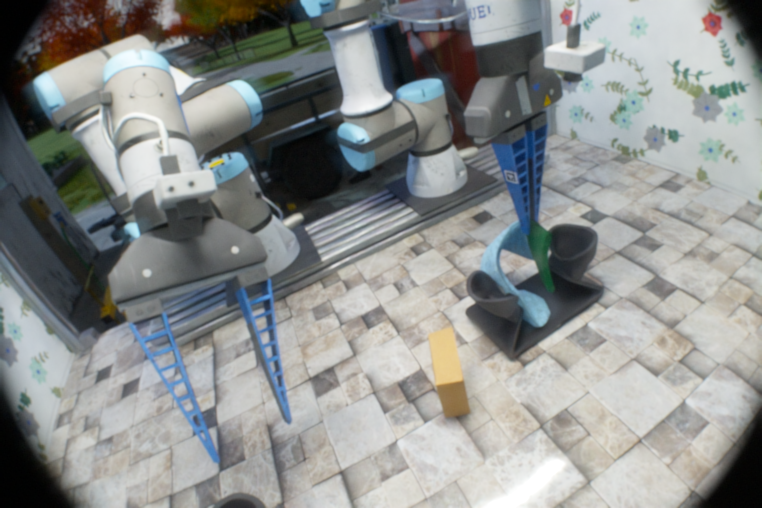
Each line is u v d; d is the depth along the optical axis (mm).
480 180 732
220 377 536
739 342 363
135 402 530
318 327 573
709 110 549
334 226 742
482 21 296
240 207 585
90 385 585
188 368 567
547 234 390
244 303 301
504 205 719
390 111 596
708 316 405
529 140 366
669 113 623
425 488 346
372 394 451
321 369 503
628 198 635
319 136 3030
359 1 495
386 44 5053
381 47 4744
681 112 600
